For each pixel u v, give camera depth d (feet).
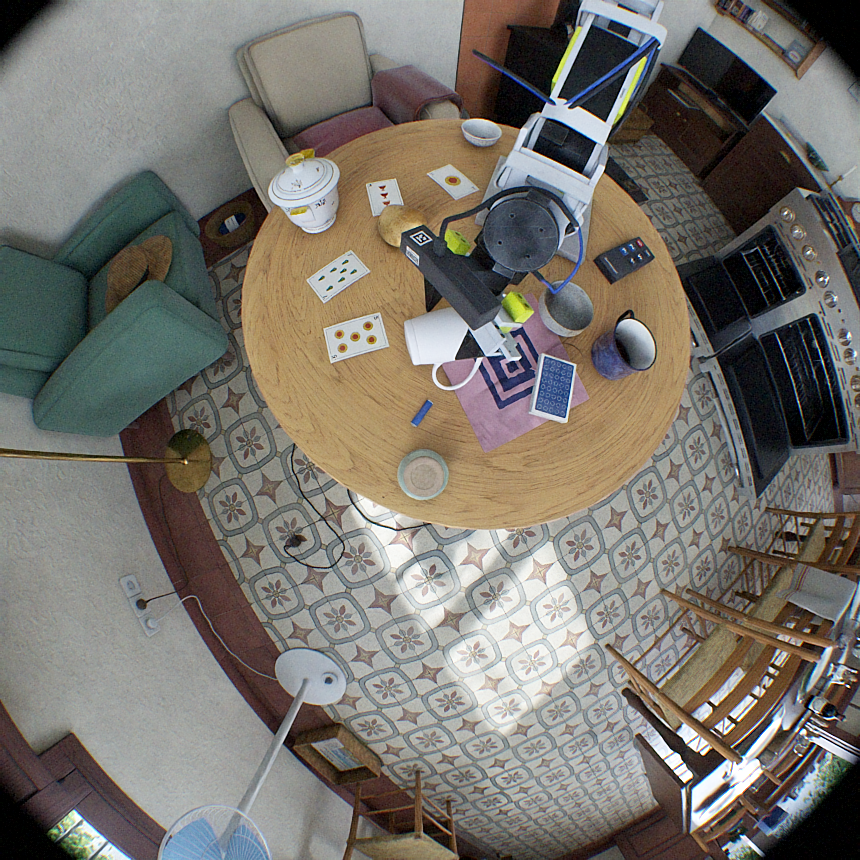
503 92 3.672
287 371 1.610
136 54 1.041
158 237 2.828
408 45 2.715
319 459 1.558
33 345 1.783
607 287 1.687
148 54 1.153
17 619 0.974
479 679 3.601
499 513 1.532
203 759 1.866
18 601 1.090
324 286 1.663
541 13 2.224
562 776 3.245
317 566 3.798
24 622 1.039
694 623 3.632
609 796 3.044
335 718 3.486
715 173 4.080
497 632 3.698
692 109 3.597
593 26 0.398
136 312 2.165
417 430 1.578
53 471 2.237
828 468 3.936
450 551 3.837
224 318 4.191
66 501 2.297
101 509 2.833
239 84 2.349
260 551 3.808
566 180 0.677
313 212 1.472
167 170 2.934
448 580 3.791
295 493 3.908
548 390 1.546
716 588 3.702
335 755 3.285
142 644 2.364
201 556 3.777
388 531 3.864
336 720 3.480
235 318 4.189
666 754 3.166
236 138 2.535
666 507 3.894
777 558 2.672
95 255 2.688
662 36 0.303
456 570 3.807
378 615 3.726
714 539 3.816
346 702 3.533
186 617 3.343
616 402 1.602
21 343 1.617
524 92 3.324
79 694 1.154
